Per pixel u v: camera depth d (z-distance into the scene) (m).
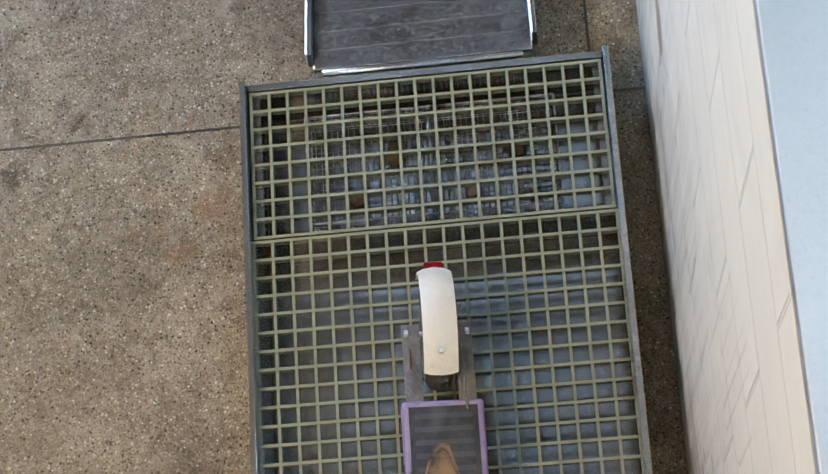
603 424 3.327
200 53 3.710
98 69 3.727
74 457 3.472
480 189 3.485
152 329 3.535
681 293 3.053
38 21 3.779
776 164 1.590
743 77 1.835
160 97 3.690
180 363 3.506
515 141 3.333
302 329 3.268
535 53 3.621
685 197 2.767
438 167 3.336
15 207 3.652
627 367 3.355
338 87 3.411
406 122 3.562
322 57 3.449
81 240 3.612
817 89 1.596
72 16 3.773
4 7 3.799
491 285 3.436
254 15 3.723
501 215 3.292
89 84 3.718
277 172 3.562
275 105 3.514
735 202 2.026
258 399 3.237
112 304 3.561
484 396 3.370
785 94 1.599
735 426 2.275
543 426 3.167
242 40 3.708
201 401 3.477
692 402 3.025
